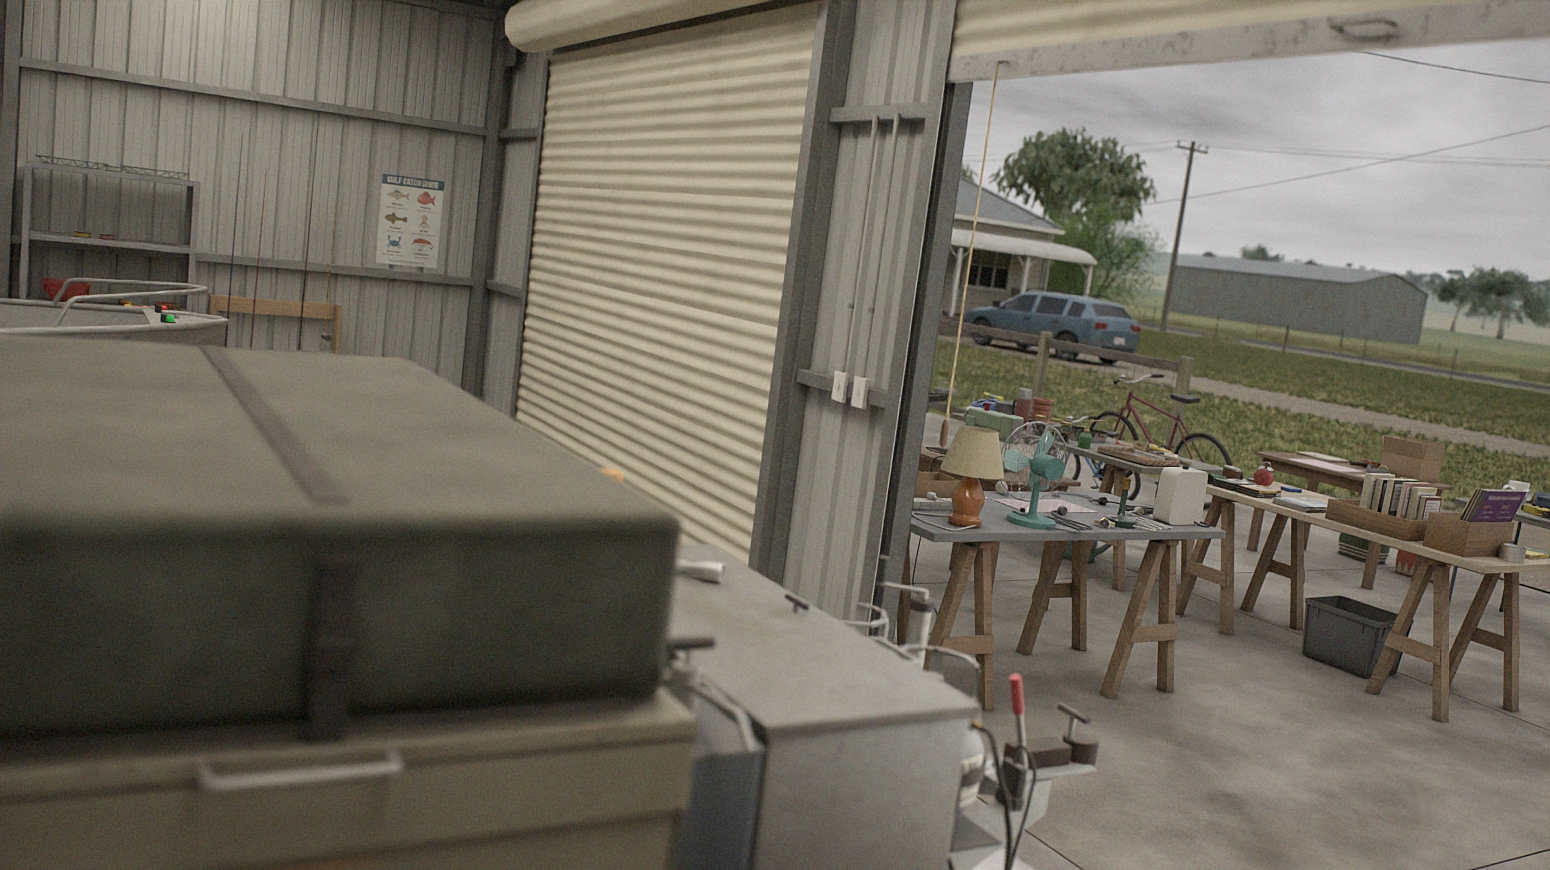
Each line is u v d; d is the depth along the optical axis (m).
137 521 1.310
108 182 7.658
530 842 1.581
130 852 1.333
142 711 1.344
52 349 2.330
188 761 1.347
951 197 4.346
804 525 5.175
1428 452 8.426
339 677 1.425
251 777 1.341
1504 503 5.632
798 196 5.041
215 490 1.431
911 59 4.619
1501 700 6.104
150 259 7.863
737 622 2.520
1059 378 22.868
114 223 7.739
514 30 7.435
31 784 1.273
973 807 4.141
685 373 5.945
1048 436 5.136
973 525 4.862
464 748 1.500
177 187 7.851
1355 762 4.997
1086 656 5.998
